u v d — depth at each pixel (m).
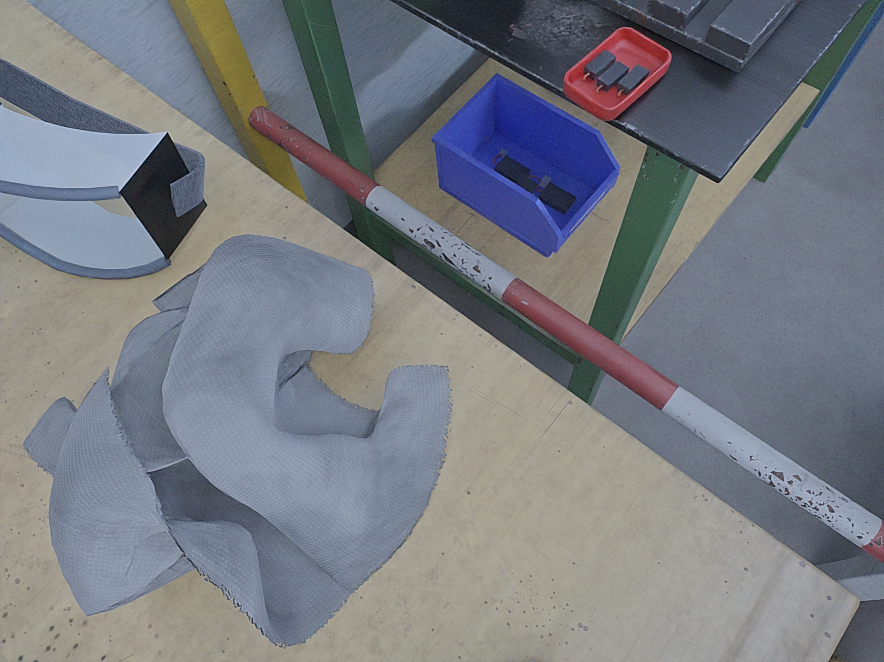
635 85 0.503
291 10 0.766
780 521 1.090
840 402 1.165
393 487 0.288
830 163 1.368
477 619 0.275
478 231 1.057
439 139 0.979
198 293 0.269
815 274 1.268
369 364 0.324
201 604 0.284
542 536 0.287
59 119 0.390
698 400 0.635
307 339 0.286
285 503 0.252
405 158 1.125
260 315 0.256
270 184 0.372
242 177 0.375
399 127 1.206
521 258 1.032
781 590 0.273
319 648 0.274
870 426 1.145
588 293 1.001
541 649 0.269
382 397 0.317
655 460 0.297
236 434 0.232
